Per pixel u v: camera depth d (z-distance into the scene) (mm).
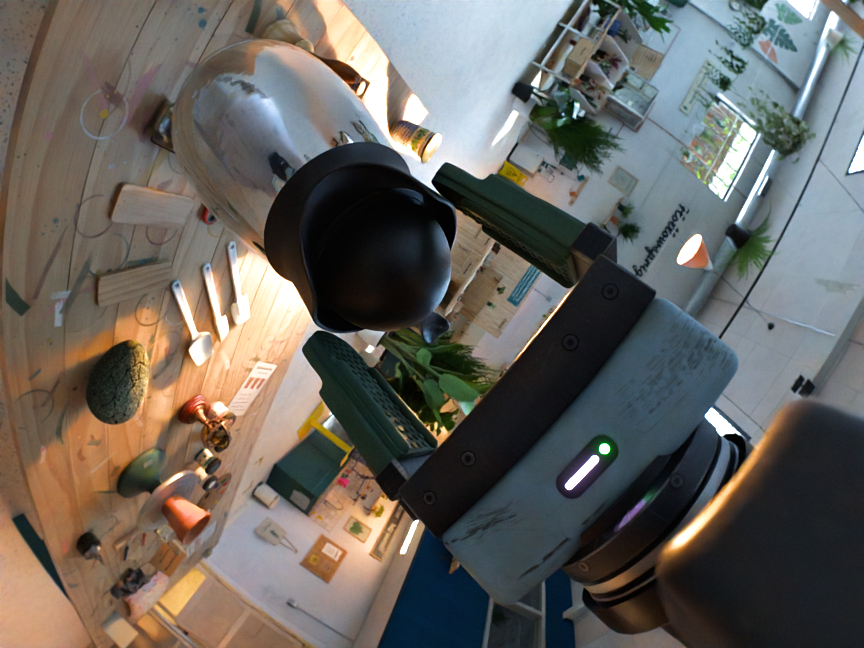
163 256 450
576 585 4718
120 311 417
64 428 379
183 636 2404
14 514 825
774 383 3584
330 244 143
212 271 580
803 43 4627
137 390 428
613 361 85
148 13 215
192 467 895
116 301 393
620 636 3180
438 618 3377
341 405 133
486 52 2699
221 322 672
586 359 88
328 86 163
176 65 287
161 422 649
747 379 4164
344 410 132
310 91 154
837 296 3016
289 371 3389
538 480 85
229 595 3260
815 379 2807
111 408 394
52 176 227
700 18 5298
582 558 73
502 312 5526
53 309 299
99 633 671
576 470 81
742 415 3890
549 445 86
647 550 64
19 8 316
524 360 96
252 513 4436
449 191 138
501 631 4658
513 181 6991
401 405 148
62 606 1260
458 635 3255
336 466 5610
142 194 349
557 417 88
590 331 89
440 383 4640
